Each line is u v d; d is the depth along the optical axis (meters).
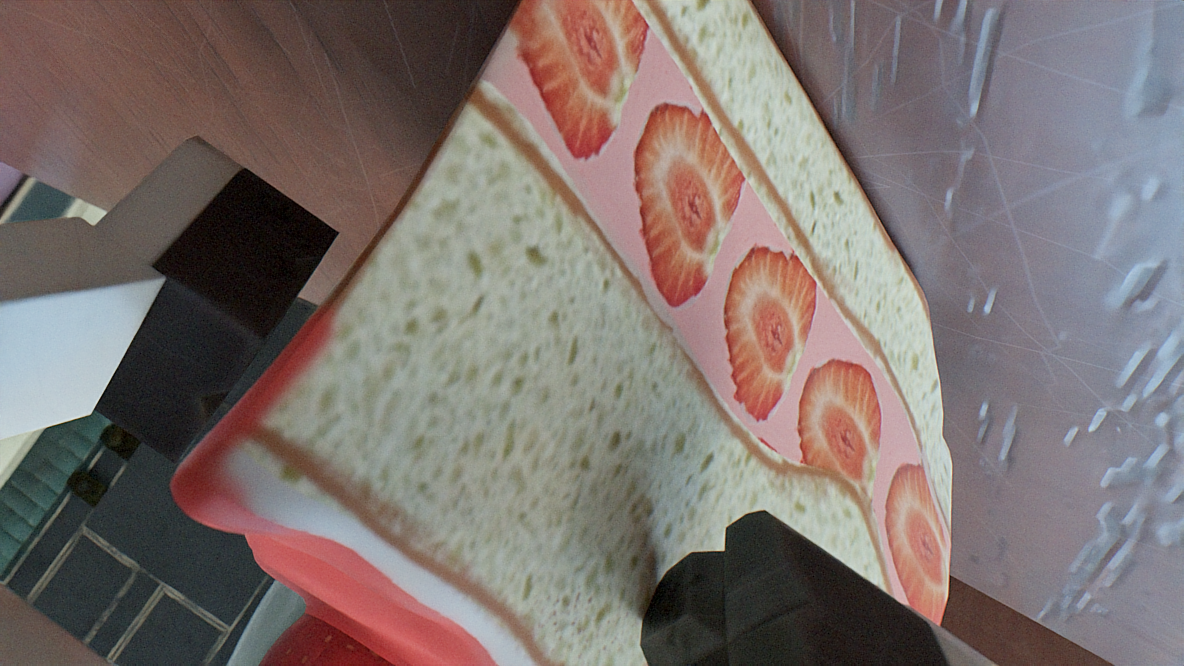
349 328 0.061
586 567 0.071
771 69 0.083
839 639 0.058
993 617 0.997
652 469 0.074
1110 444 0.104
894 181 0.090
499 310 0.066
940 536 0.098
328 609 0.089
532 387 0.068
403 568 0.062
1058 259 0.085
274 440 0.058
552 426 0.069
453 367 0.064
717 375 0.079
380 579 0.062
